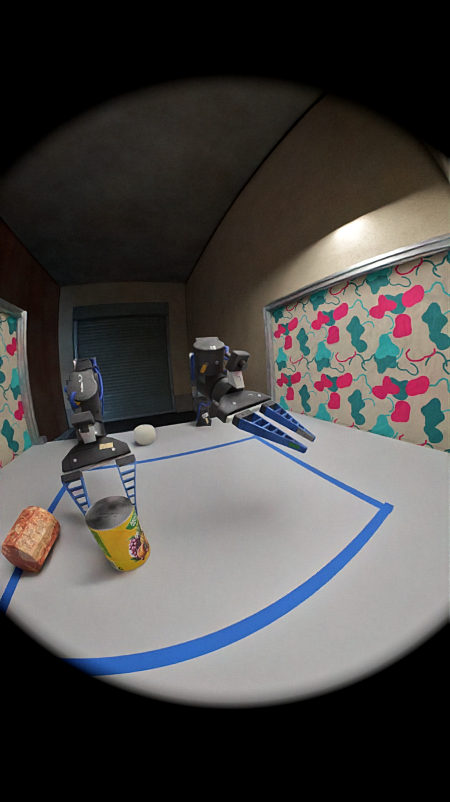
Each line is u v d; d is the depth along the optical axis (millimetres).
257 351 1732
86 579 140
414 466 334
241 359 307
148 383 4069
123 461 286
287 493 362
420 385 418
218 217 1938
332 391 772
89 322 3283
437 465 299
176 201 1542
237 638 95
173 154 878
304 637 85
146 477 448
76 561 164
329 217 760
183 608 131
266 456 548
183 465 520
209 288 2664
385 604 89
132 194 1269
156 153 825
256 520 293
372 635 61
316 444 588
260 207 1268
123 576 164
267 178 1065
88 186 938
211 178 1253
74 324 3092
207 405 902
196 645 85
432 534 146
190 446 660
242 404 291
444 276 275
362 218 596
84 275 2658
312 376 875
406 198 359
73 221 1325
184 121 546
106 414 3667
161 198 1445
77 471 236
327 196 706
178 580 173
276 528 268
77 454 250
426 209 312
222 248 2090
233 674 54
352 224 659
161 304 3847
